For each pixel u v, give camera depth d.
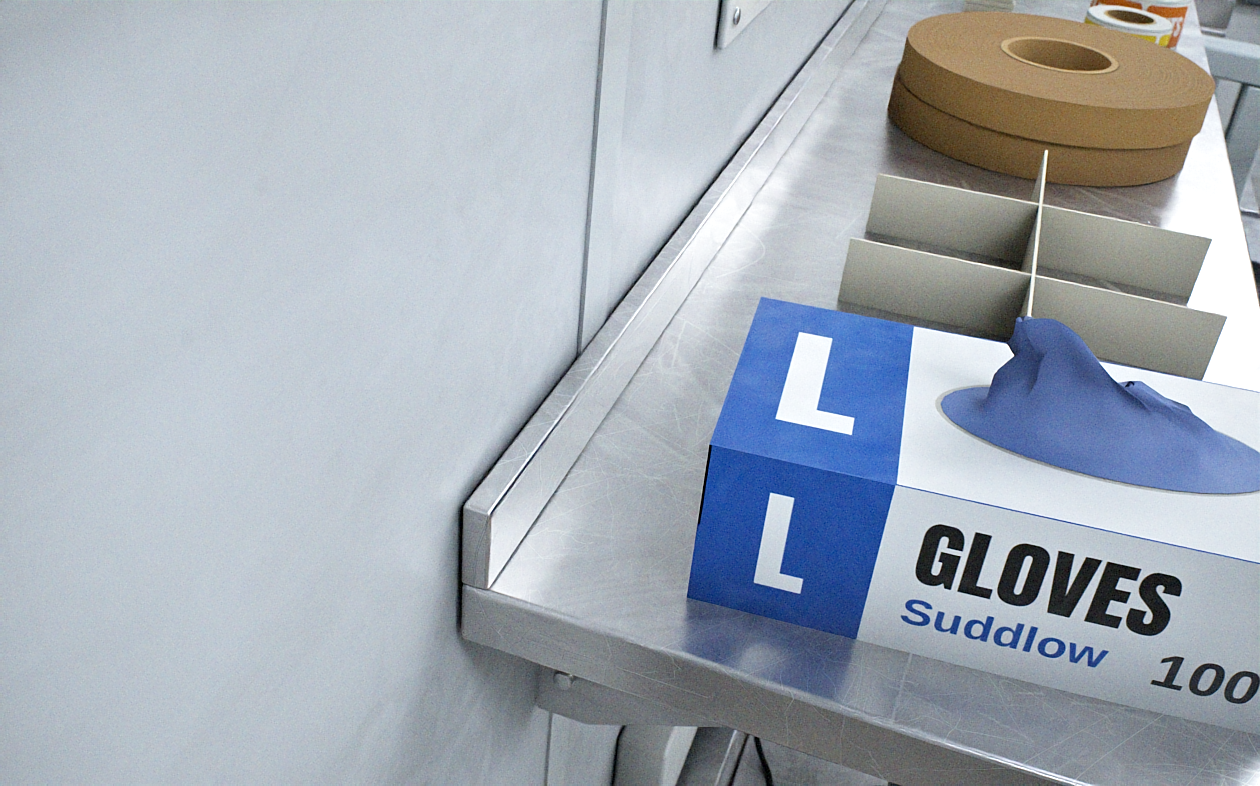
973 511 0.418
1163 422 0.442
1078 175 0.865
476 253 0.406
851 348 0.499
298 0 0.271
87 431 0.239
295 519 0.331
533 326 0.481
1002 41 0.949
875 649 0.457
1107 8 1.105
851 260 0.679
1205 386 0.495
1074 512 0.416
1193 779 0.415
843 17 1.053
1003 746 0.422
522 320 0.467
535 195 0.446
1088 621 0.429
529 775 0.669
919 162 0.886
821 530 0.439
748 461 0.432
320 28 0.282
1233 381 0.650
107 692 0.268
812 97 0.936
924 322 0.679
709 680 0.447
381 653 0.416
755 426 0.445
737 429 0.442
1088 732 0.431
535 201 0.448
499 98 0.392
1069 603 0.427
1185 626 0.419
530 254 0.457
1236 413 0.480
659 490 0.529
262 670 0.336
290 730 0.363
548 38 0.420
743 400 0.459
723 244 0.745
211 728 0.317
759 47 0.766
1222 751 0.427
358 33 0.299
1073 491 0.426
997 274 0.656
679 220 0.677
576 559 0.486
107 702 0.269
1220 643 0.419
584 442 0.547
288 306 0.299
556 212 0.473
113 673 0.268
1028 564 0.423
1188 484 0.434
